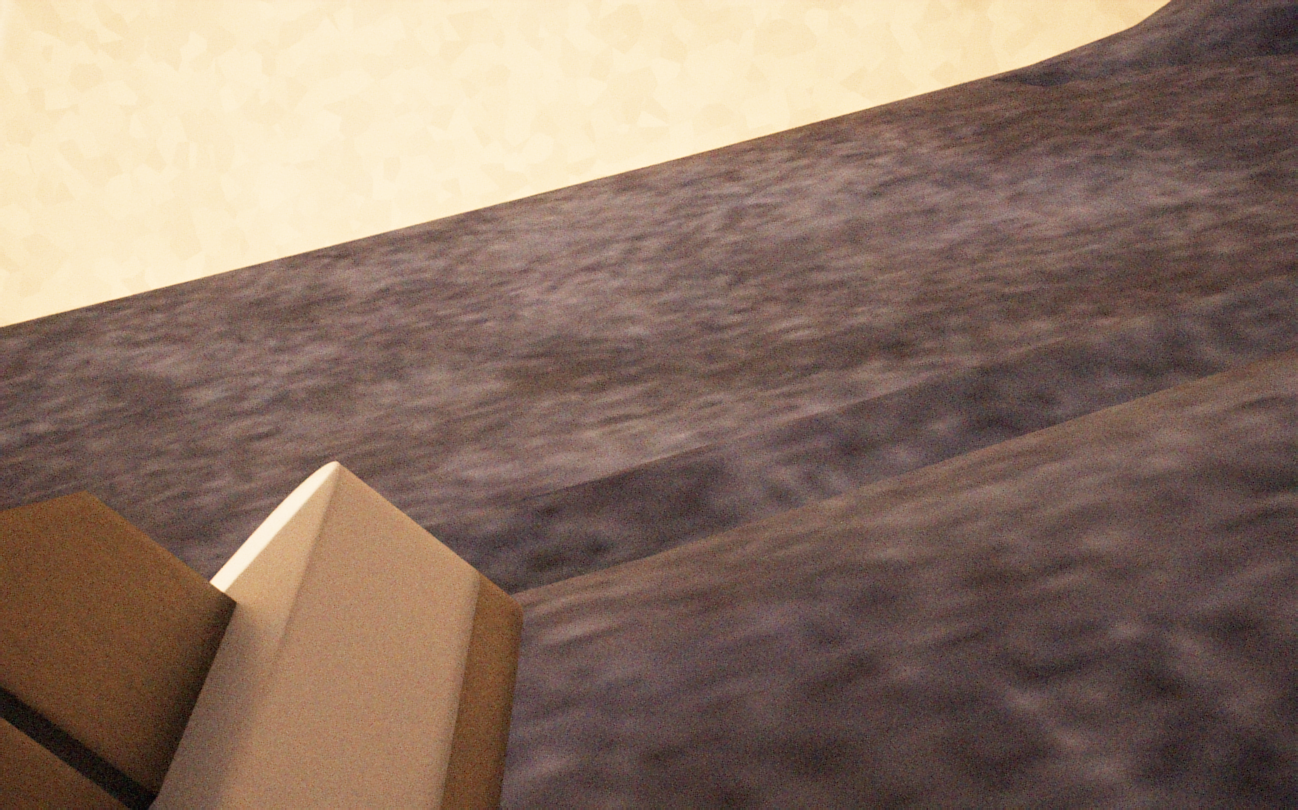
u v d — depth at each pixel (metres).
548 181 0.333
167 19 0.331
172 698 0.056
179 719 0.055
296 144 0.333
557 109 0.331
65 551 0.057
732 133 0.331
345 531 0.060
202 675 0.057
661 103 0.331
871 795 0.072
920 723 0.076
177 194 0.334
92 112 0.333
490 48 0.330
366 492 0.063
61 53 0.332
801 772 0.074
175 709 0.055
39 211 0.335
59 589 0.056
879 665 0.080
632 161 0.332
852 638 0.083
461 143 0.332
